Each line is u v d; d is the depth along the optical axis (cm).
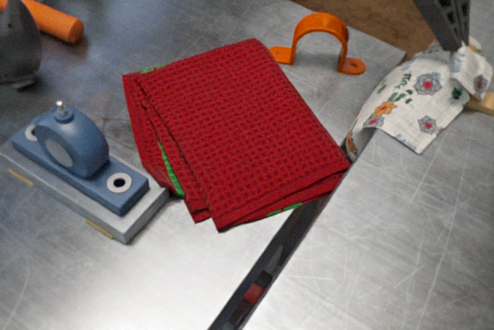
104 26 61.3
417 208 38.9
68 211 46.4
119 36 60.4
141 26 61.6
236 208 46.1
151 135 51.2
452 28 42.1
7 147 47.7
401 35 191.8
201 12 63.8
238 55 56.1
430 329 33.5
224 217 45.5
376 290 34.9
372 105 46.9
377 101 46.5
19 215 45.9
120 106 54.0
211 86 53.4
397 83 45.9
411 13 199.9
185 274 43.4
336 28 55.4
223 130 50.0
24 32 48.8
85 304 41.5
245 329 32.8
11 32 48.5
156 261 44.0
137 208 44.6
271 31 62.4
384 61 60.3
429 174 40.9
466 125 44.2
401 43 189.1
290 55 58.0
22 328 40.1
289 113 51.4
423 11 42.7
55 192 45.7
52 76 56.0
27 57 51.5
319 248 36.5
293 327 33.1
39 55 52.8
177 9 63.9
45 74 56.2
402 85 45.6
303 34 55.5
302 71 58.6
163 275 43.3
